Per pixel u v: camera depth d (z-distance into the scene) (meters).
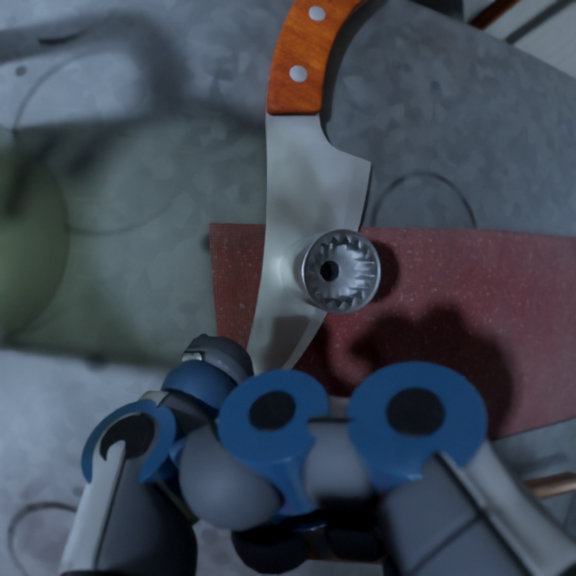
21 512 0.153
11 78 0.147
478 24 0.315
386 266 0.187
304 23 0.162
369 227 0.186
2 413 0.151
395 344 0.190
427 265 0.192
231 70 0.170
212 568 0.175
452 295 0.196
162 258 0.166
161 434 0.081
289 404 0.064
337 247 0.150
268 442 0.059
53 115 0.152
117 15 0.156
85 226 0.158
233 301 0.171
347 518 0.072
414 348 0.193
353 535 0.071
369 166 0.180
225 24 0.168
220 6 0.167
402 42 0.189
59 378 0.157
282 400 0.065
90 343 0.160
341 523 0.072
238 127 0.172
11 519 0.152
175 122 0.165
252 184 0.174
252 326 0.171
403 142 0.191
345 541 0.071
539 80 0.213
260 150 0.174
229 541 0.177
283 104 0.162
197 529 0.173
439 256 0.194
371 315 0.186
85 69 0.155
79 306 0.159
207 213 0.170
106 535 0.060
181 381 0.097
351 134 0.184
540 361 0.215
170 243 0.167
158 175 0.165
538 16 0.307
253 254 0.172
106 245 0.161
